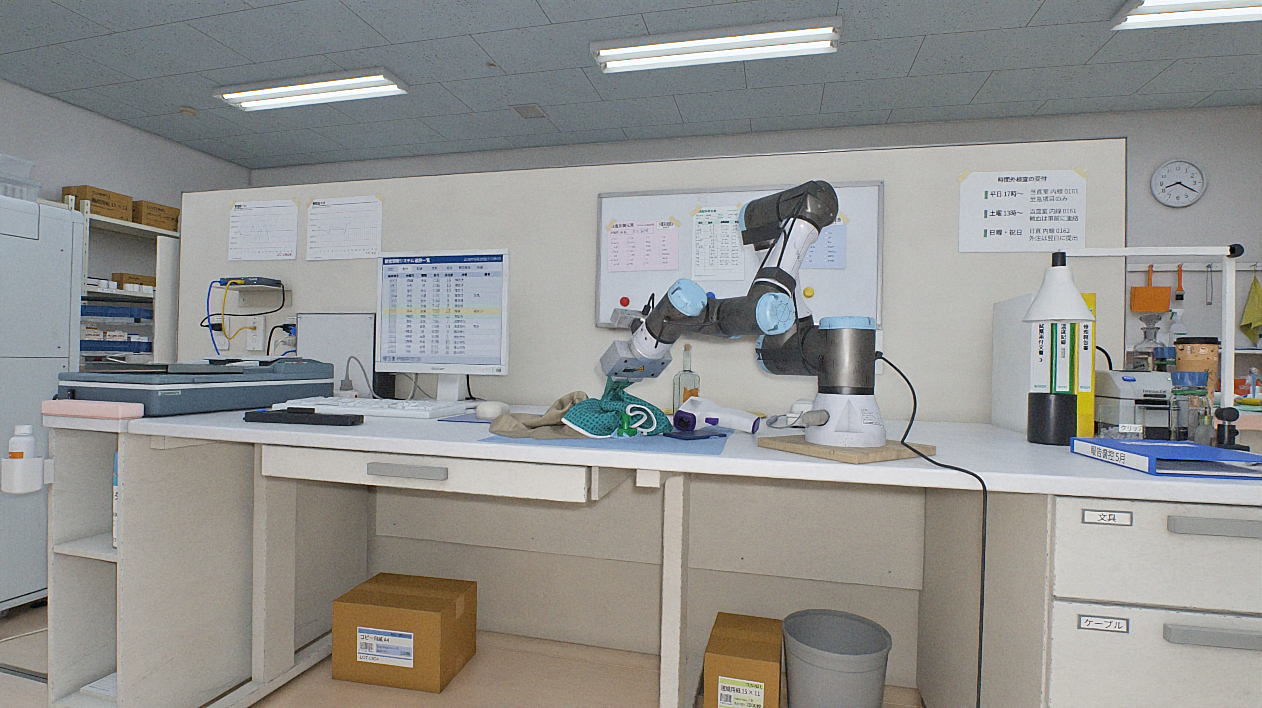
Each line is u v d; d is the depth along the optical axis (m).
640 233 1.759
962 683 1.163
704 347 1.726
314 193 2.050
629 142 4.542
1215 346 1.296
